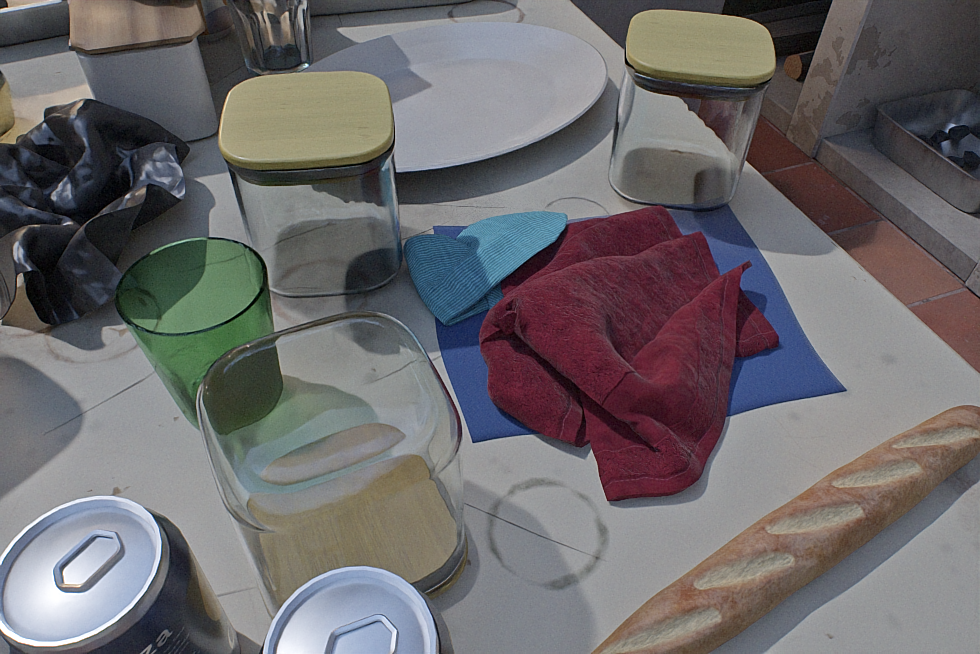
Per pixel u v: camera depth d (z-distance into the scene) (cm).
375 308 51.2
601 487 41.8
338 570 26.0
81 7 60.9
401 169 58.2
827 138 187.6
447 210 59.0
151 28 58.6
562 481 42.0
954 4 173.1
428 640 24.8
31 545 26.7
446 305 50.0
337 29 80.5
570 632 36.2
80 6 61.0
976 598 37.8
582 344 43.2
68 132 54.9
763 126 202.4
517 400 43.7
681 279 52.4
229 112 46.0
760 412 45.7
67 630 24.7
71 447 42.9
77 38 57.1
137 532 27.1
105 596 25.5
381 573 26.0
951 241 160.6
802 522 37.5
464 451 43.3
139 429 43.9
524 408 43.5
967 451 41.6
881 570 38.7
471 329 49.9
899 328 51.0
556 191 61.0
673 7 148.3
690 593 34.8
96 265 48.2
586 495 41.4
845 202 179.3
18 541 26.6
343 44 78.1
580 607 37.0
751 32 55.1
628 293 49.2
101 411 44.7
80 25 58.7
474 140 64.9
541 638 36.0
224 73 73.3
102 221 48.9
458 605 37.0
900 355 49.2
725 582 35.3
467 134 65.5
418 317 50.7
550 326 44.0
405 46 74.4
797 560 36.2
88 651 24.6
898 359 49.0
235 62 74.9
